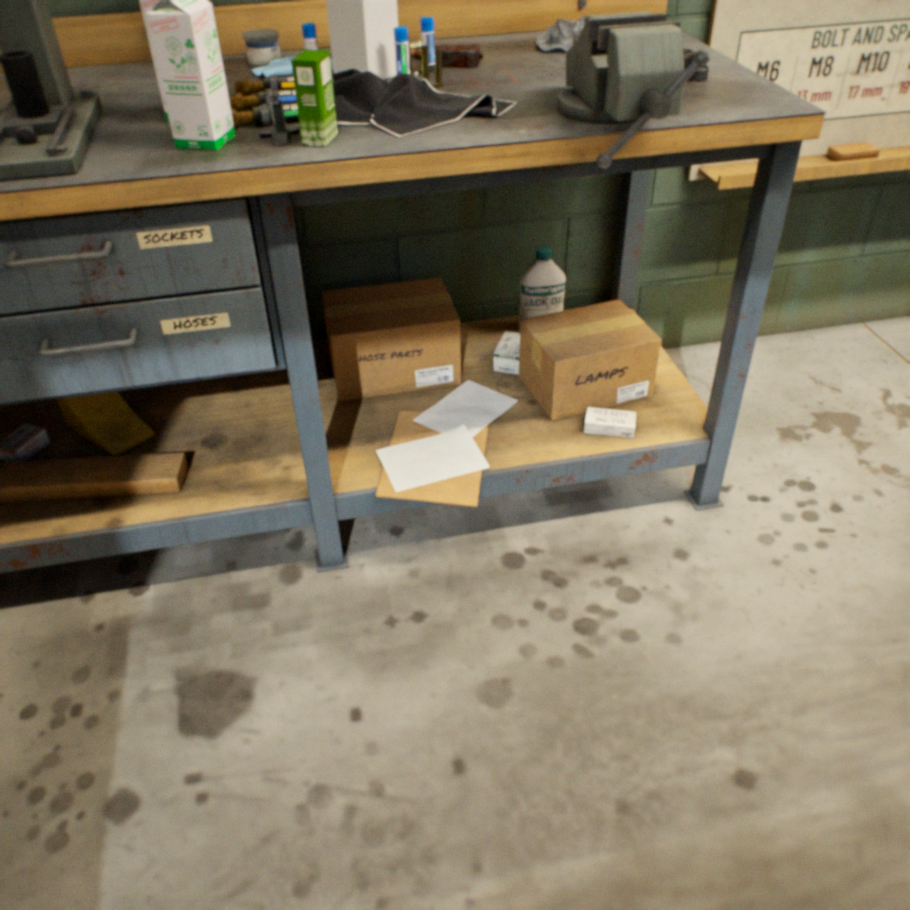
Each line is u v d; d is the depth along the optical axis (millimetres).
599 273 2322
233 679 1638
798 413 2260
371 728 1548
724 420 1831
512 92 1533
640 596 1775
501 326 2273
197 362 1471
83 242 1306
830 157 2172
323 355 2182
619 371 1913
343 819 1415
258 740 1535
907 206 2388
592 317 1981
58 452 1894
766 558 1852
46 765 1504
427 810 1423
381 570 1854
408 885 1328
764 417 2250
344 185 1320
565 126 1381
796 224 2351
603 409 1916
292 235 1384
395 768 1485
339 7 1532
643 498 2014
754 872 1330
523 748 1509
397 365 1991
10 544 1669
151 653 1694
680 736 1519
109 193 1257
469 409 1978
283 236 1382
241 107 1468
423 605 1773
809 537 1899
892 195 2356
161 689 1626
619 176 2158
